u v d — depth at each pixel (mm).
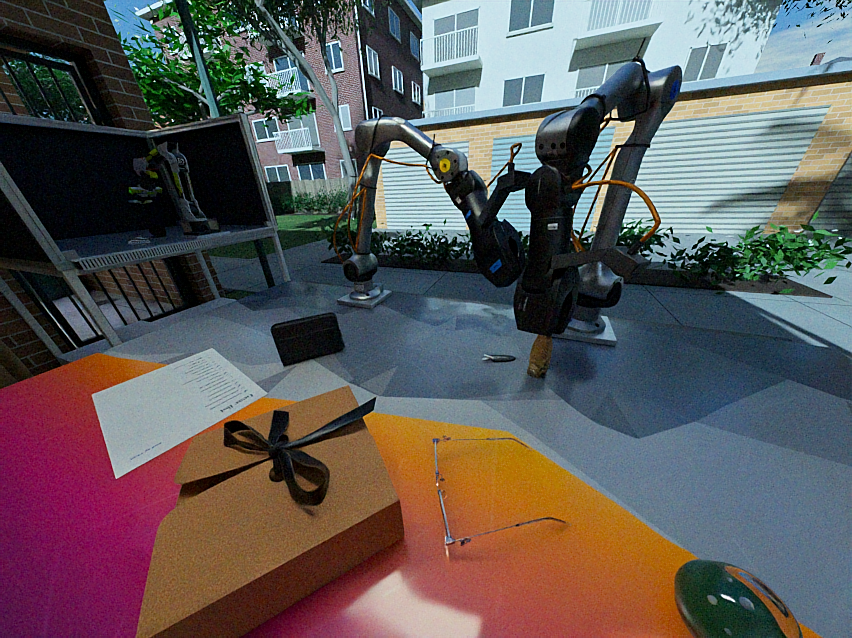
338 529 240
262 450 295
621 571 262
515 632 229
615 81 407
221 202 2114
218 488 262
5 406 511
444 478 352
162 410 484
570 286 453
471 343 649
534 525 300
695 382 497
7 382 1600
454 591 254
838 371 509
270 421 349
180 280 2795
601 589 251
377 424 437
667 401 458
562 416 437
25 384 571
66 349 2063
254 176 1888
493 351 615
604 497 324
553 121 398
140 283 3256
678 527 293
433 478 353
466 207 596
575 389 493
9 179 975
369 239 820
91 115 2105
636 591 249
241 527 237
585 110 368
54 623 245
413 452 389
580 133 376
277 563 220
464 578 262
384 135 635
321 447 301
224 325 792
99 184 1873
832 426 401
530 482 343
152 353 665
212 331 760
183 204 1571
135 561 285
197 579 210
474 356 600
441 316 790
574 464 363
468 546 285
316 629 235
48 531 314
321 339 598
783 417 419
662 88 436
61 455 408
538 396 480
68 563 285
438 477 354
